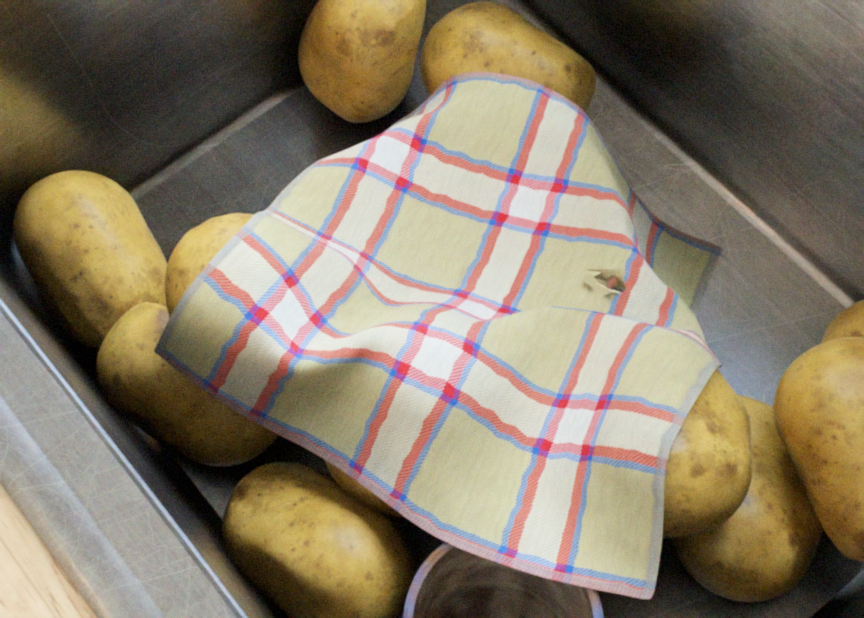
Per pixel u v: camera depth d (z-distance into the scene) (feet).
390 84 2.300
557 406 1.877
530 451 1.855
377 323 1.895
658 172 2.382
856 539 1.804
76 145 2.232
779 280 2.280
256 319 1.804
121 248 2.107
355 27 2.184
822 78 1.985
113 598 1.482
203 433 2.017
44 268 2.125
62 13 2.011
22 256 2.149
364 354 1.829
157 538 1.514
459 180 2.190
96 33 2.084
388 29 2.187
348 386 1.855
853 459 1.777
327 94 2.336
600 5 2.345
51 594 1.500
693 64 2.223
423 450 1.810
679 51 2.234
